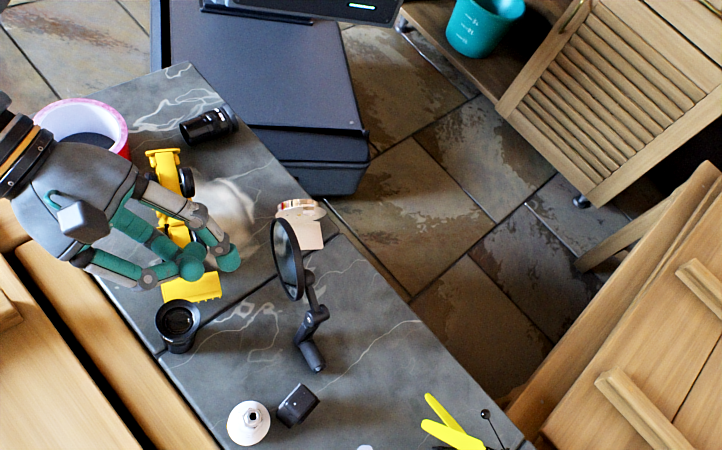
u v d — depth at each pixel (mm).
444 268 1309
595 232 1549
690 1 1076
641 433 678
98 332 499
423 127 1541
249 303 560
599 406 681
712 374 772
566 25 1249
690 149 1627
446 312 1245
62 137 585
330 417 527
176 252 439
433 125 1557
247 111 1029
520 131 1540
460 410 576
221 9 1138
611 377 670
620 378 673
